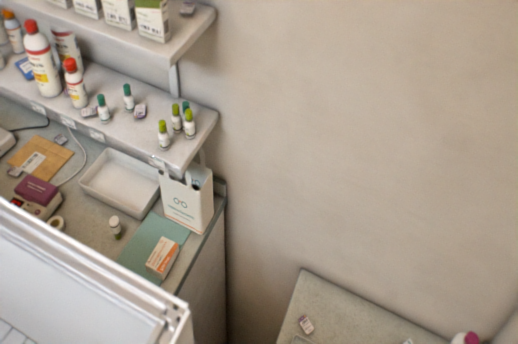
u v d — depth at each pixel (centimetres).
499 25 66.2
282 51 87.6
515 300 94.3
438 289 103.6
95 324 76.0
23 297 89.1
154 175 125.1
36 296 84.0
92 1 81.7
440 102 77.6
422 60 74.9
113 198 120.1
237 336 170.8
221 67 97.7
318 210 108.4
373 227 102.6
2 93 150.4
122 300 54.8
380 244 104.6
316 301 117.6
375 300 117.3
